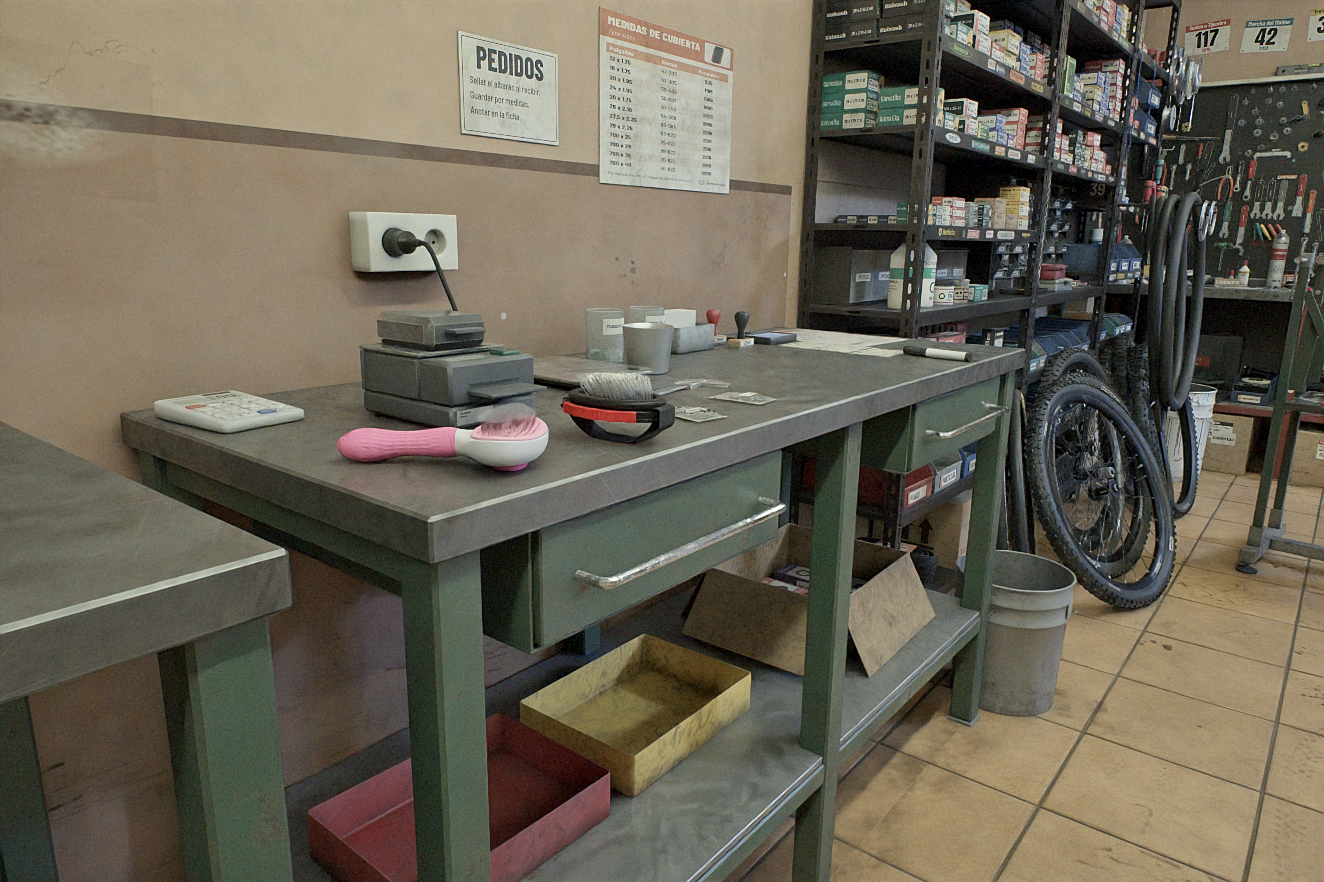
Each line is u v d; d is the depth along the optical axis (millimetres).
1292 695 2135
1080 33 3077
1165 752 1885
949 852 1564
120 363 1025
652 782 1285
